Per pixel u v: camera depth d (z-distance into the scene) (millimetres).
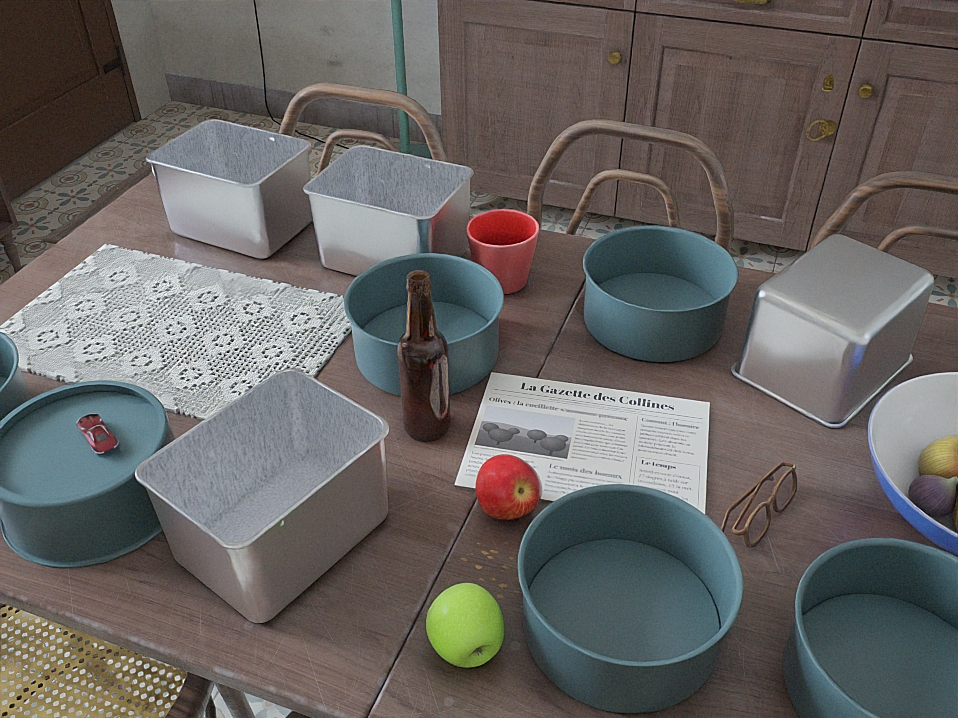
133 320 1331
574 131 1582
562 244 1486
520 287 1380
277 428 1056
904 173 1416
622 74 2502
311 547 930
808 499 1060
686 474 1085
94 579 980
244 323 1327
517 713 858
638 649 890
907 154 2363
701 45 2380
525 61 2581
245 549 846
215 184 1385
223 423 983
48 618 964
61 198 3139
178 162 1493
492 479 997
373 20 3221
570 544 988
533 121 2686
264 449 1052
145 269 1430
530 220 1367
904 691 855
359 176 1478
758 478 1086
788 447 1125
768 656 902
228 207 1404
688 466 1095
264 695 889
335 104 3478
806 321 1108
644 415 1164
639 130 1542
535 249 1475
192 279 1416
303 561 929
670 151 2591
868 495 1064
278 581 908
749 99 2422
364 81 3385
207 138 1539
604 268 1359
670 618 917
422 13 3139
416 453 1122
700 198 2649
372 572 984
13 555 1005
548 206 3075
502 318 1333
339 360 1261
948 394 1092
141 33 3507
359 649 912
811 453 1117
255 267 1440
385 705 865
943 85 2239
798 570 982
